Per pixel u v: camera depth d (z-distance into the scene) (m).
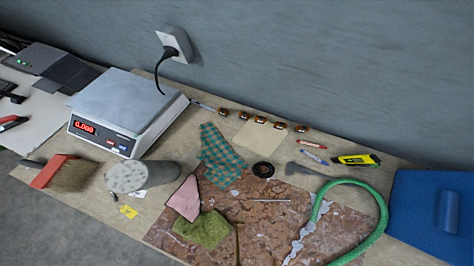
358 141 0.547
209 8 0.268
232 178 0.467
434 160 0.473
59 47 0.840
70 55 0.614
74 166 0.442
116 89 0.454
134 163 0.311
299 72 0.333
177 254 0.398
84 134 0.464
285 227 0.421
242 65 0.385
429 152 0.440
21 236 1.134
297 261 0.394
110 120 0.417
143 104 0.436
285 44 0.279
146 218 0.429
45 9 0.494
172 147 0.505
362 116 0.398
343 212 0.436
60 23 0.550
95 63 0.872
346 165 0.482
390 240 0.413
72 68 0.642
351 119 0.430
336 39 0.236
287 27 0.248
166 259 1.088
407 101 0.298
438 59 0.210
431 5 0.164
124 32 0.446
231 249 0.402
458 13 0.163
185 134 0.523
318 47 0.260
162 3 0.296
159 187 0.459
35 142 0.641
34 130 0.661
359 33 0.216
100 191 0.454
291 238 0.412
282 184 0.463
